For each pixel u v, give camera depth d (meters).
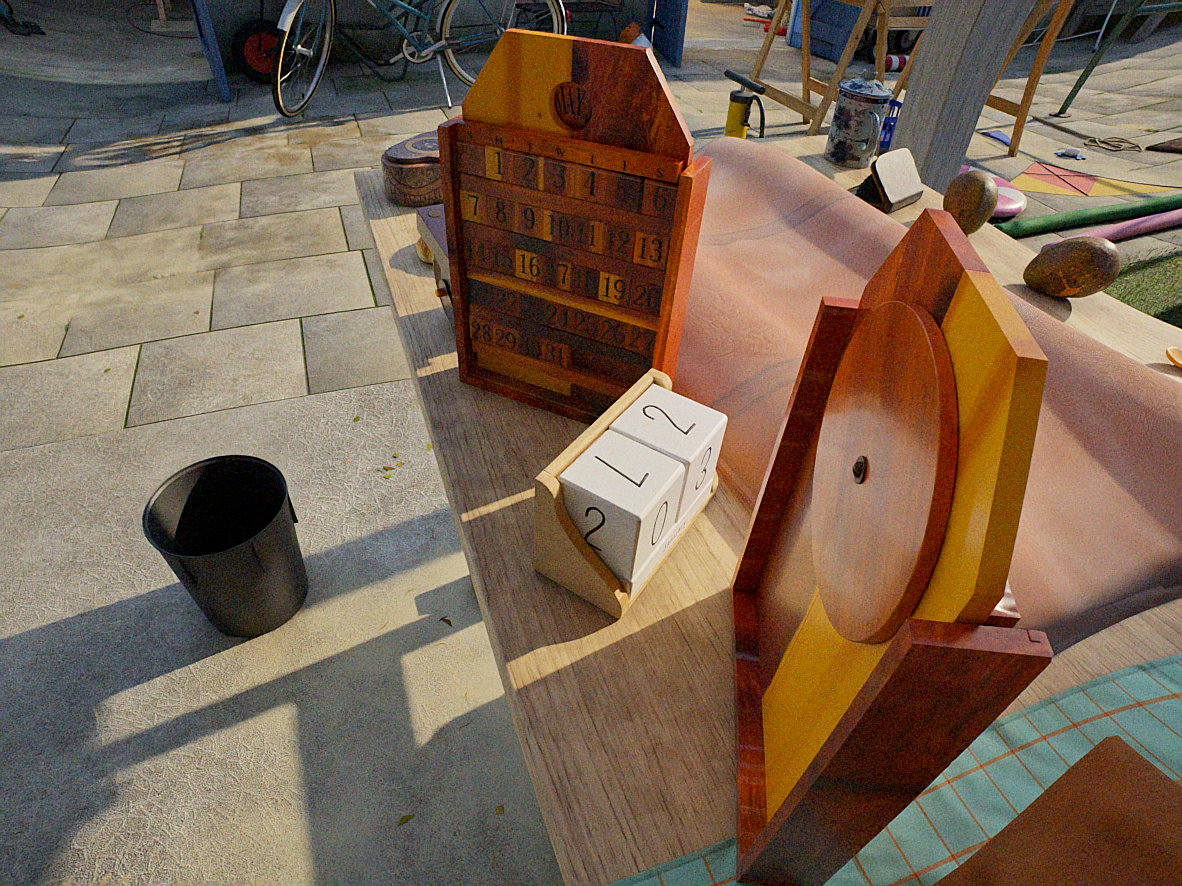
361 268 2.311
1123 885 0.272
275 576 1.199
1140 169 3.479
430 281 0.759
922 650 0.180
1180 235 2.834
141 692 1.167
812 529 0.315
